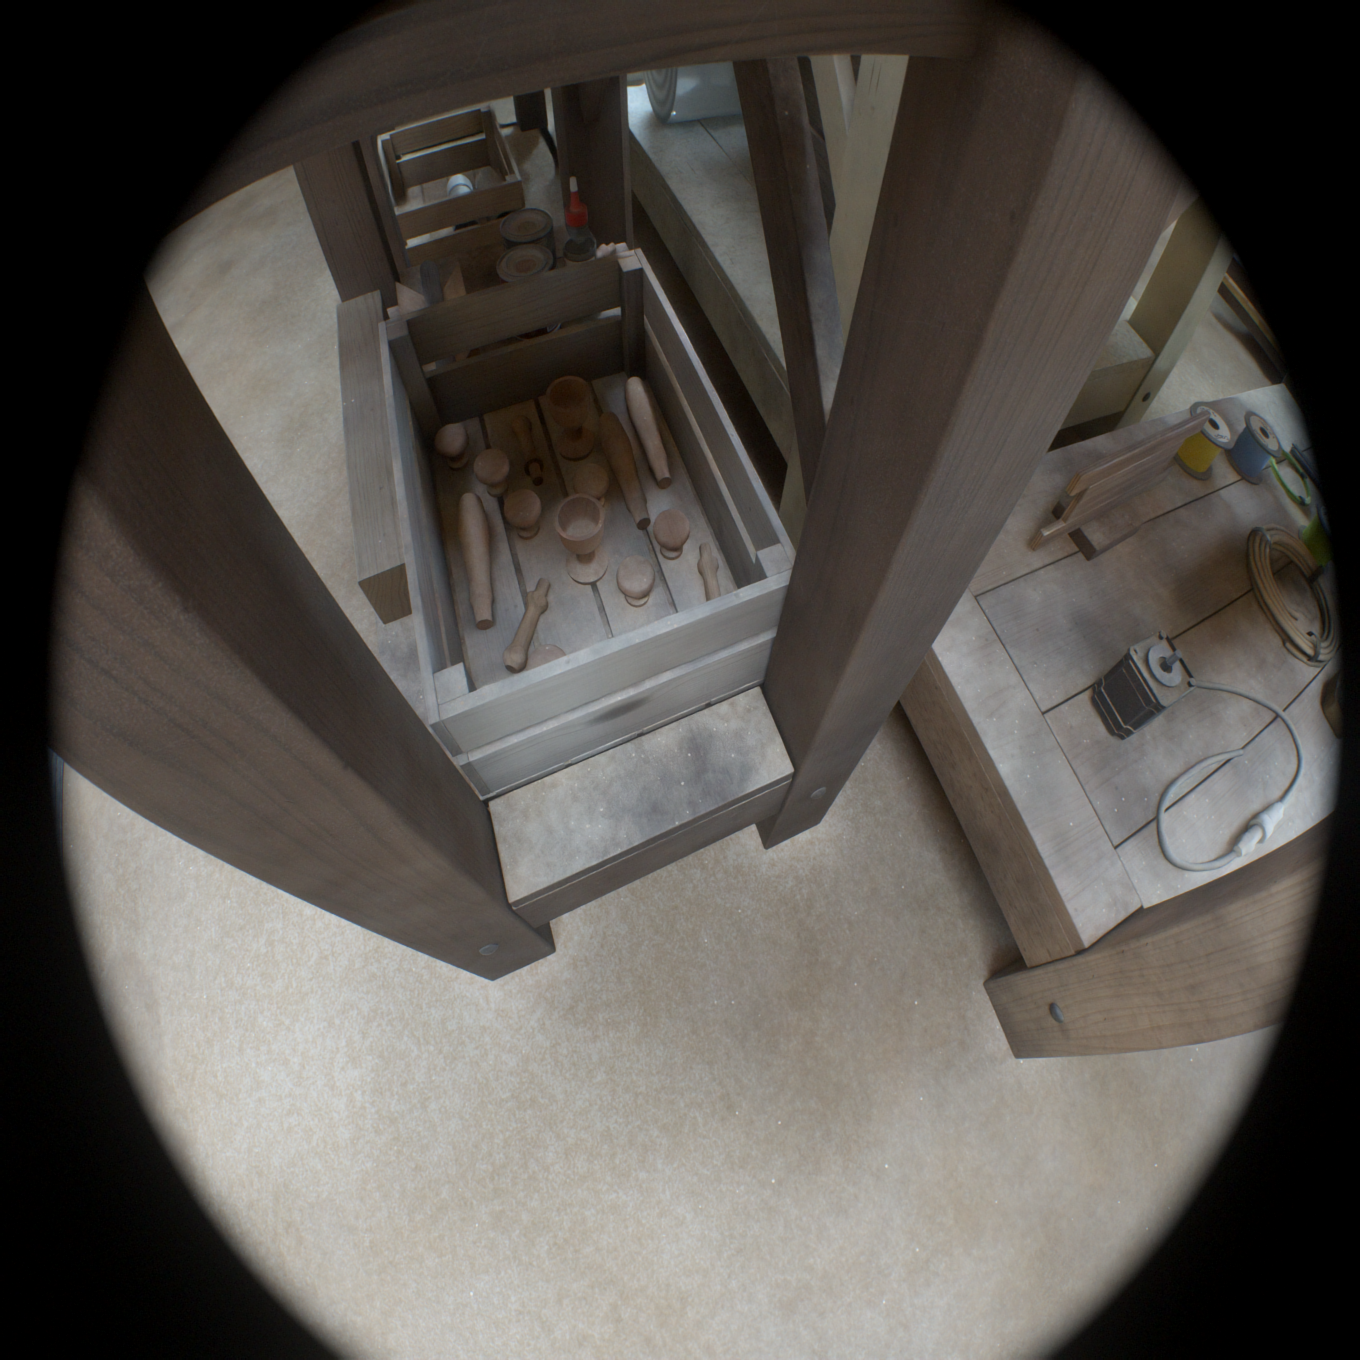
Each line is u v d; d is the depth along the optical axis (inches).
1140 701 20.00
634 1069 23.81
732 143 40.44
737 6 5.08
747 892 26.89
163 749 6.79
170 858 26.16
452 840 14.00
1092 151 5.72
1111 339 32.85
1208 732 22.10
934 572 12.43
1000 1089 23.70
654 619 21.96
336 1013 24.01
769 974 25.50
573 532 21.66
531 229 28.41
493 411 26.21
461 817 15.52
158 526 5.28
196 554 5.96
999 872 22.58
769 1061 24.09
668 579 22.72
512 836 18.83
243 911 25.45
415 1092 22.99
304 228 49.60
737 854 27.58
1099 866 19.77
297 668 8.03
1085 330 8.21
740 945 25.95
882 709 18.33
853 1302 20.47
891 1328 20.04
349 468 21.92
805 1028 24.65
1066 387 9.17
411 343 21.42
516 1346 19.44
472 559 21.62
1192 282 28.70
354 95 4.40
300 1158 21.54
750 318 31.80
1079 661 23.23
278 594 7.95
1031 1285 20.45
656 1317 20.16
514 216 28.58
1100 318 8.12
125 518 4.70
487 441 25.86
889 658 15.19
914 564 11.75
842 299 23.04
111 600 4.98
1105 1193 21.80
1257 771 21.43
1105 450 28.57
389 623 21.90
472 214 43.09
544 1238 21.12
